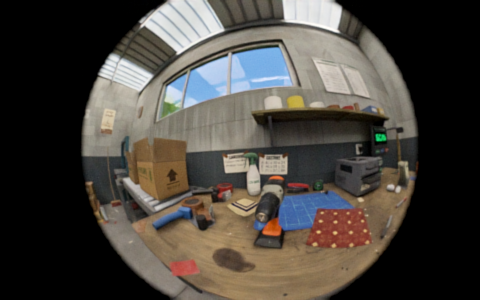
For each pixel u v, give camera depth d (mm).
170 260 95
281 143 722
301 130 691
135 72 852
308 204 410
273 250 188
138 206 763
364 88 496
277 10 456
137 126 1360
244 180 776
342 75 570
